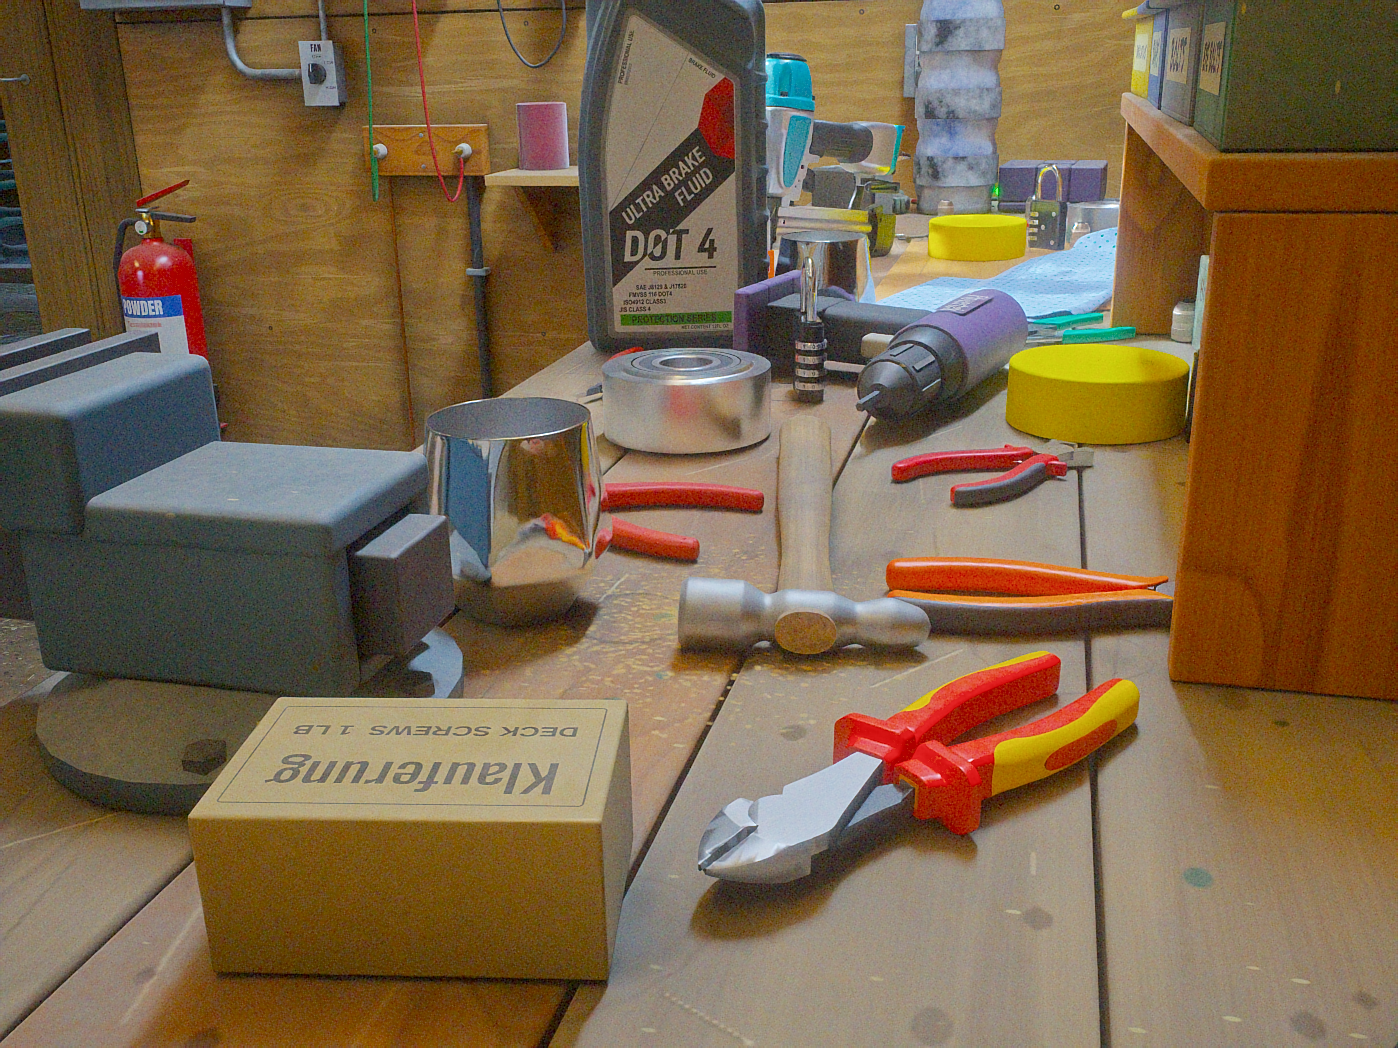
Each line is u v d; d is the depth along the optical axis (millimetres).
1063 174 1986
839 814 405
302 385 2752
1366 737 483
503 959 361
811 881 408
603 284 1102
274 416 2793
